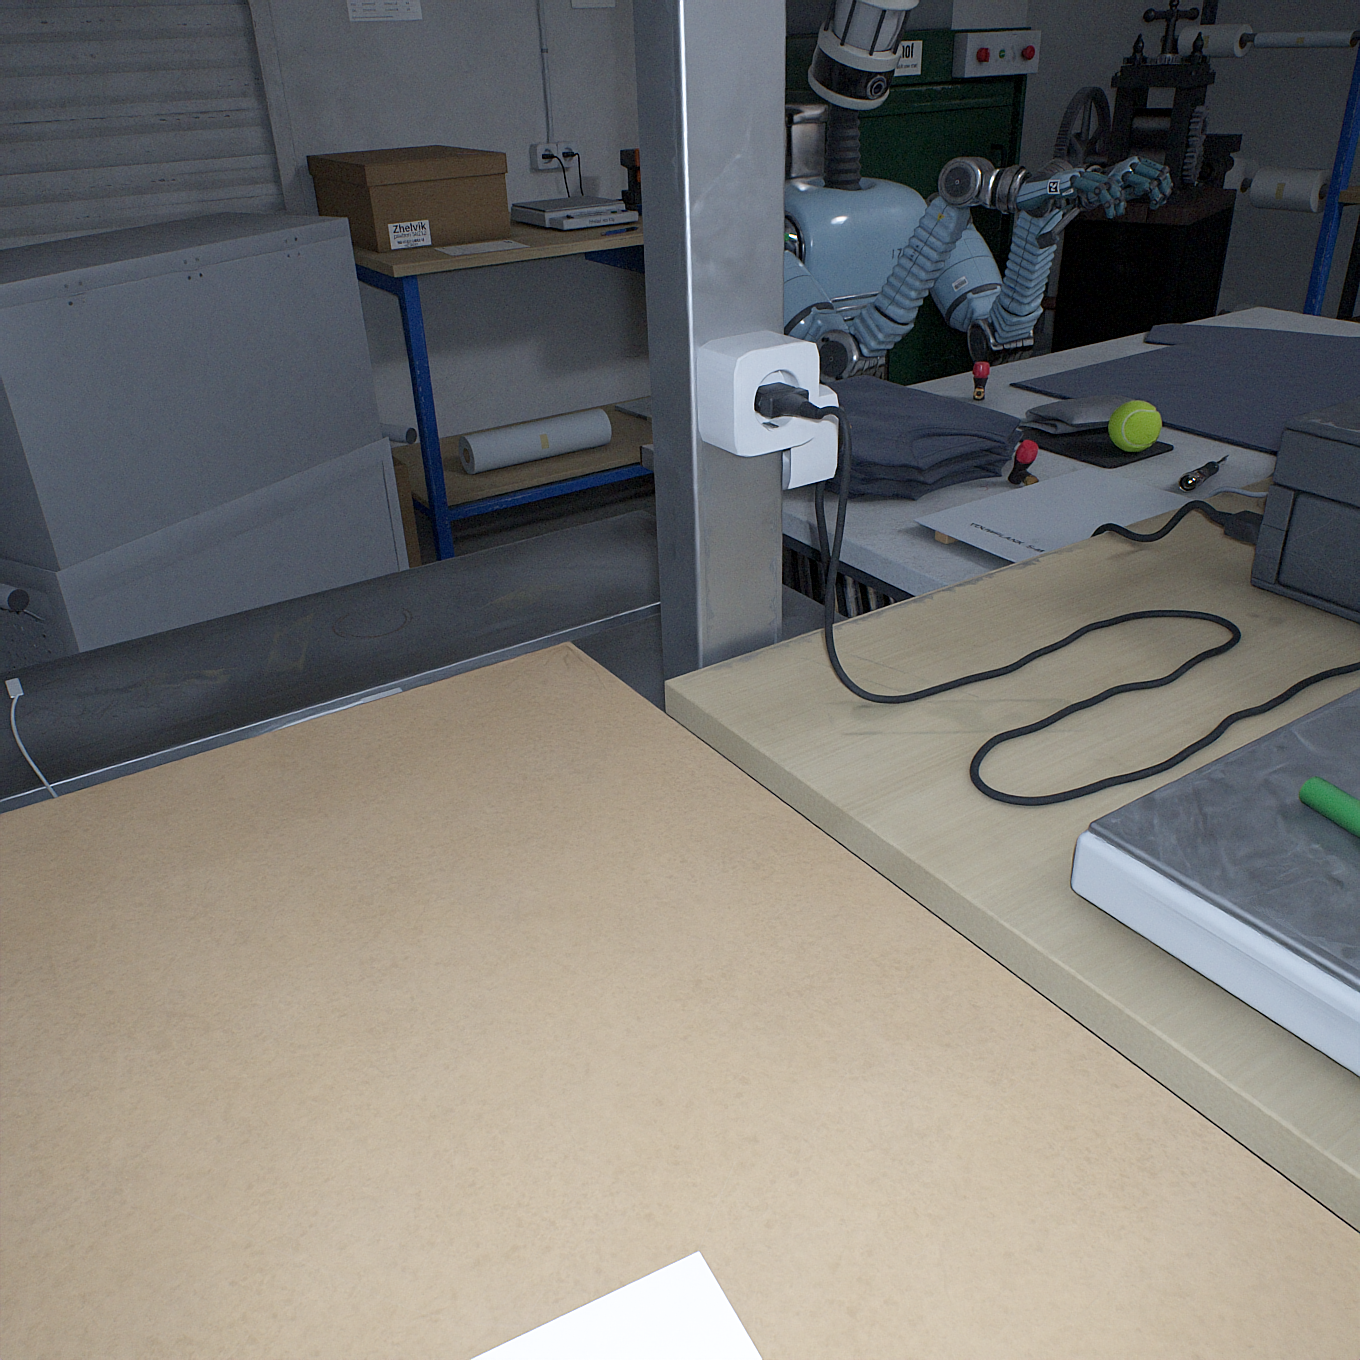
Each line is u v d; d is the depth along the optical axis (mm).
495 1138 400
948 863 675
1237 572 1013
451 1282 354
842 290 2091
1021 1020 440
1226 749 770
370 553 1988
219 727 1120
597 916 499
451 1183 385
